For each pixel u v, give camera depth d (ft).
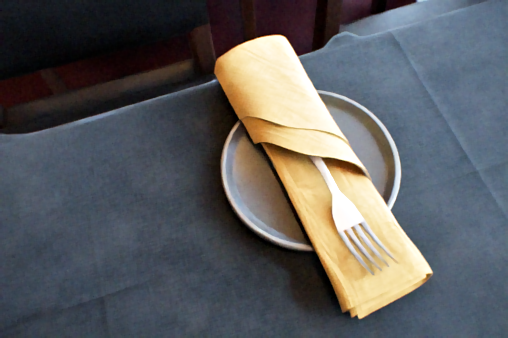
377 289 1.109
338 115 1.431
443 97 1.493
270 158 1.317
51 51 2.285
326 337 1.173
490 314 1.183
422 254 1.261
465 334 1.163
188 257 1.282
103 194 1.381
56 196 1.384
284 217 1.284
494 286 1.215
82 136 1.478
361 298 1.103
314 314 1.200
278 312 1.205
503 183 1.347
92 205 1.366
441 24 1.635
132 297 1.238
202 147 1.442
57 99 2.707
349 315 1.195
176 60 4.800
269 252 1.280
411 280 1.126
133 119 1.500
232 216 1.333
